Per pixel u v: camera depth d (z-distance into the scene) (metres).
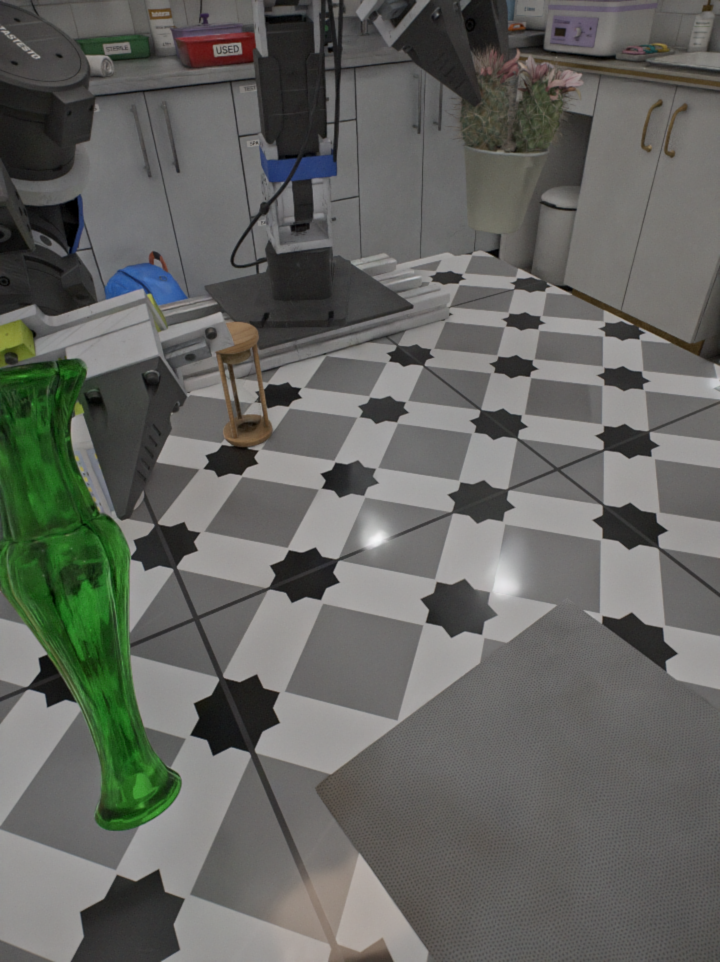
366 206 2.460
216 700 0.458
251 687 0.466
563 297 0.970
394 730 0.434
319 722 0.442
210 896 0.362
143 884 0.368
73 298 0.332
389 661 0.479
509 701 0.448
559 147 2.678
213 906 0.358
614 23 2.088
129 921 0.354
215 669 0.479
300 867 0.372
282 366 0.835
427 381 0.793
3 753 0.433
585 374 0.792
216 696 0.461
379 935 0.345
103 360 0.291
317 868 0.371
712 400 0.737
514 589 0.528
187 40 2.013
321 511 0.612
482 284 1.019
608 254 2.328
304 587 0.538
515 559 0.555
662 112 1.965
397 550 0.568
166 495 0.639
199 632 0.506
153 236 2.147
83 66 0.292
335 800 0.400
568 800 0.395
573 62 2.167
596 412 0.726
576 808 0.391
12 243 0.280
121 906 0.360
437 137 2.440
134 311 0.299
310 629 0.504
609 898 0.353
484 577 0.540
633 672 0.463
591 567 0.544
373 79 2.204
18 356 0.291
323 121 0.718
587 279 2.456
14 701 0.464
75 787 0.413
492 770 0.411
